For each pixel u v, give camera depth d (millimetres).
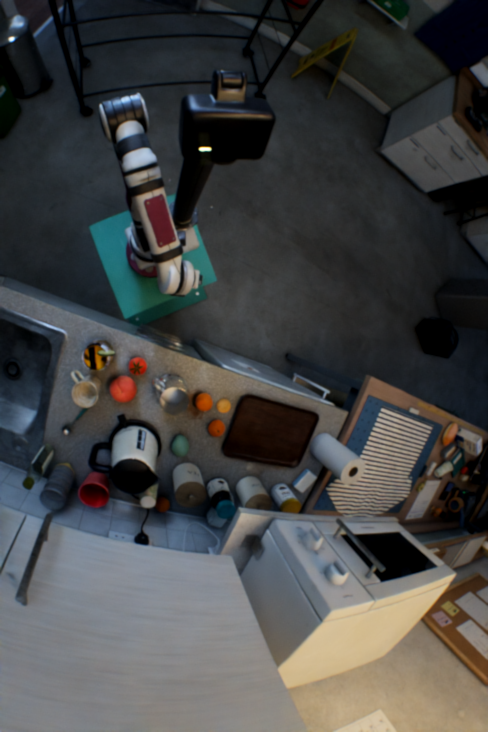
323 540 542
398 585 428
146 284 898
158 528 895
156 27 1246
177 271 452
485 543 1189
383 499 1392
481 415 3155
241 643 303
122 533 784
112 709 145
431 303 2434
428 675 458
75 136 1330
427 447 1435
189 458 998
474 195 2287
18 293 723
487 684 362
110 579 336
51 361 793
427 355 2532
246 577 560
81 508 808
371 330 2250
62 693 138
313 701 387
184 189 491
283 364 2058
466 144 1335
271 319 1967
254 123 244
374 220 2080
